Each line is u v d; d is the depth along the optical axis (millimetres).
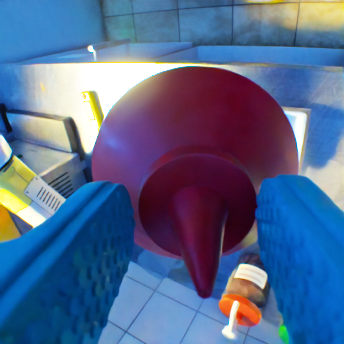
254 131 78
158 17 1375
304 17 1048
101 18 1541
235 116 77
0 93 942
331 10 985
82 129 799
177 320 715
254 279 623
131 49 1132
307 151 484
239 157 75
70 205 53
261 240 65
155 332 690
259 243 68
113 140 86
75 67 674
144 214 74
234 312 508
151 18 1398
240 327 684
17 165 422
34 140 917
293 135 88
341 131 434
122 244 64
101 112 715
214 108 77
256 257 680
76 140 835
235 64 477
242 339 657
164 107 78
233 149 74
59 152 858
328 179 490
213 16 1234
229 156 71
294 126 450
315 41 1075
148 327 703
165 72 82
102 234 52
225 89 79
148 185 70
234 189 70
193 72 81
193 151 68
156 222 75
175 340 669
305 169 505
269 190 59
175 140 75
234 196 71
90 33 1502
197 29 1308
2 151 390
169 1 1299
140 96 82
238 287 643
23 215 451
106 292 53
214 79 80
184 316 723
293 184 54
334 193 498
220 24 1239
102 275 52
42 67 742
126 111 84
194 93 78
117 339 680
